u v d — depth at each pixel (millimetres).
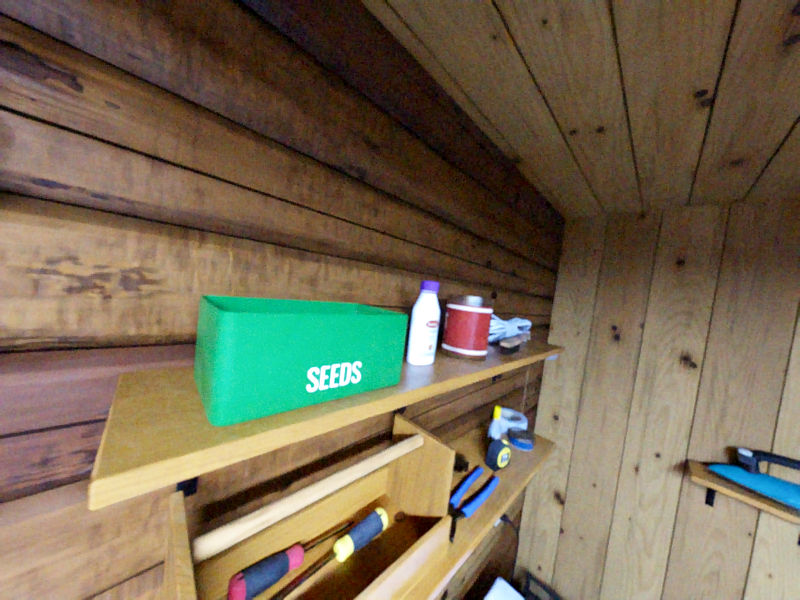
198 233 336
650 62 486
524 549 1441
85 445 280
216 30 319
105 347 297
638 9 405
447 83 593
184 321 327
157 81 295
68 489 285
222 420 209
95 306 272
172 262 313
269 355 228
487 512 564
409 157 560
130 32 268
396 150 533
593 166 859
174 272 316
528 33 461
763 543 898
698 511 1005
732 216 985
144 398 243
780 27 405
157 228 307
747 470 877
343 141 449
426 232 623
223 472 377
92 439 283
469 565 1037
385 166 518
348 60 439
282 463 438
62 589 280
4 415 242
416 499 504
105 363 287
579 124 672
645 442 1121
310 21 389
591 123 663
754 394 928
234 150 342
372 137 489
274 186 381
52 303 253
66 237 255
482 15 441
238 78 336
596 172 893
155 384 272
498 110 658
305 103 397
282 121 379
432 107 590
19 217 237
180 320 325
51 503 274
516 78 557
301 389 253
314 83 404
